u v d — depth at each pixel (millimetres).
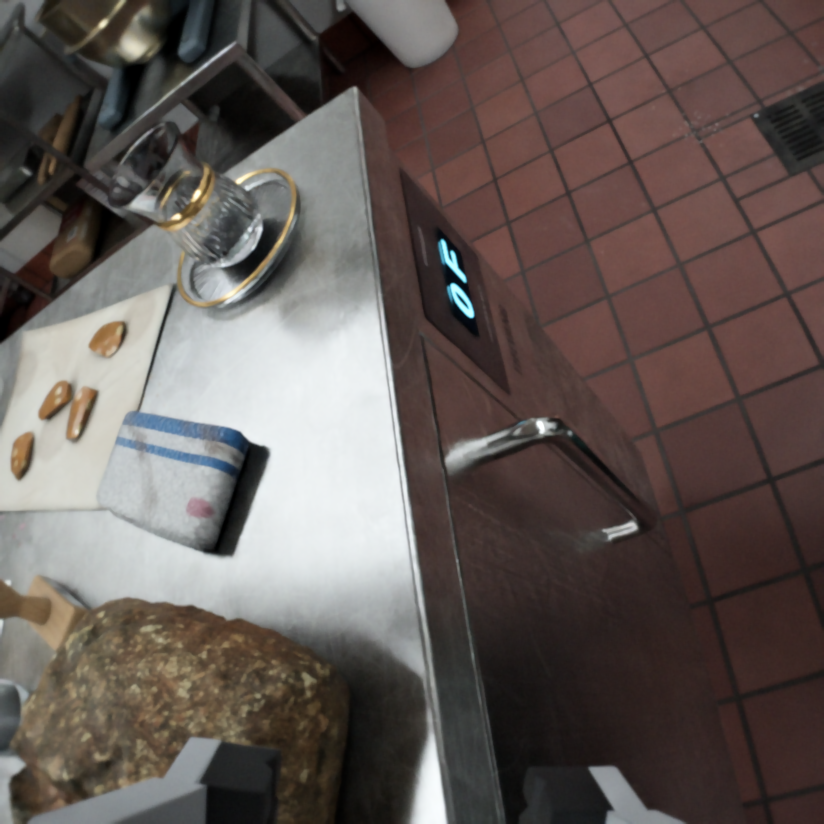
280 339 386
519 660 343
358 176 411
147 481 367
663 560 849
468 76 1905
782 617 960
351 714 267
